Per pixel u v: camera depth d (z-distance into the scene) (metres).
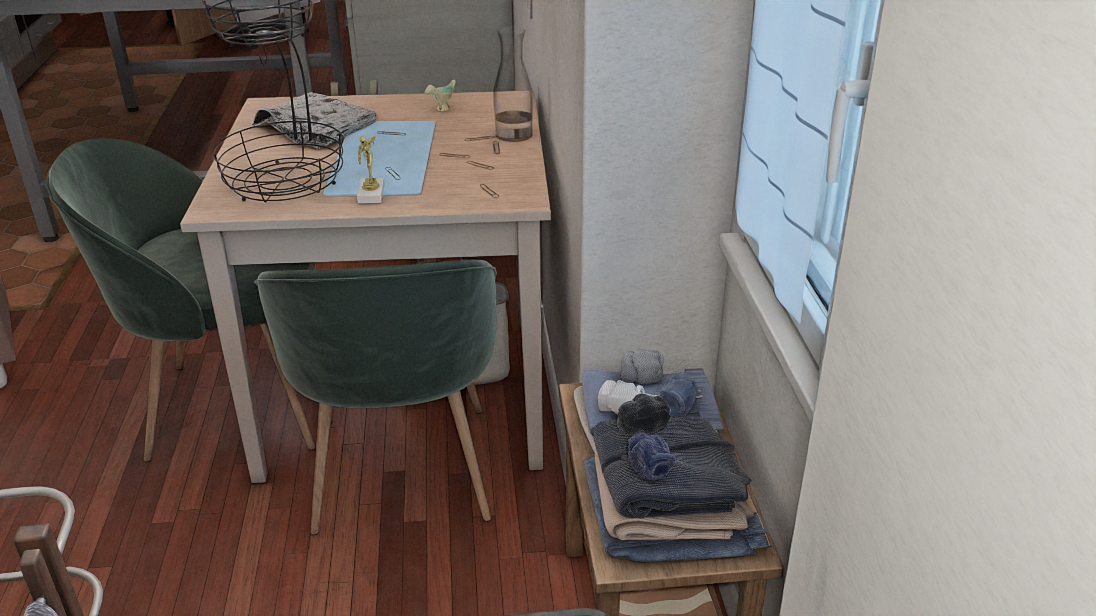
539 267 2.258
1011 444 0.454
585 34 1.778
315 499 2.361
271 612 2.196
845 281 0.638
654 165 1.926
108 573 2.293
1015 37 0.431
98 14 6.046
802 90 1.373
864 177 0.599
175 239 2.654
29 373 2.949
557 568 2.300
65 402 2.831
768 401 1.834
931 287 0.522
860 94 1.210
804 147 1.388
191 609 2.204
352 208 2.176
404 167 2.346
